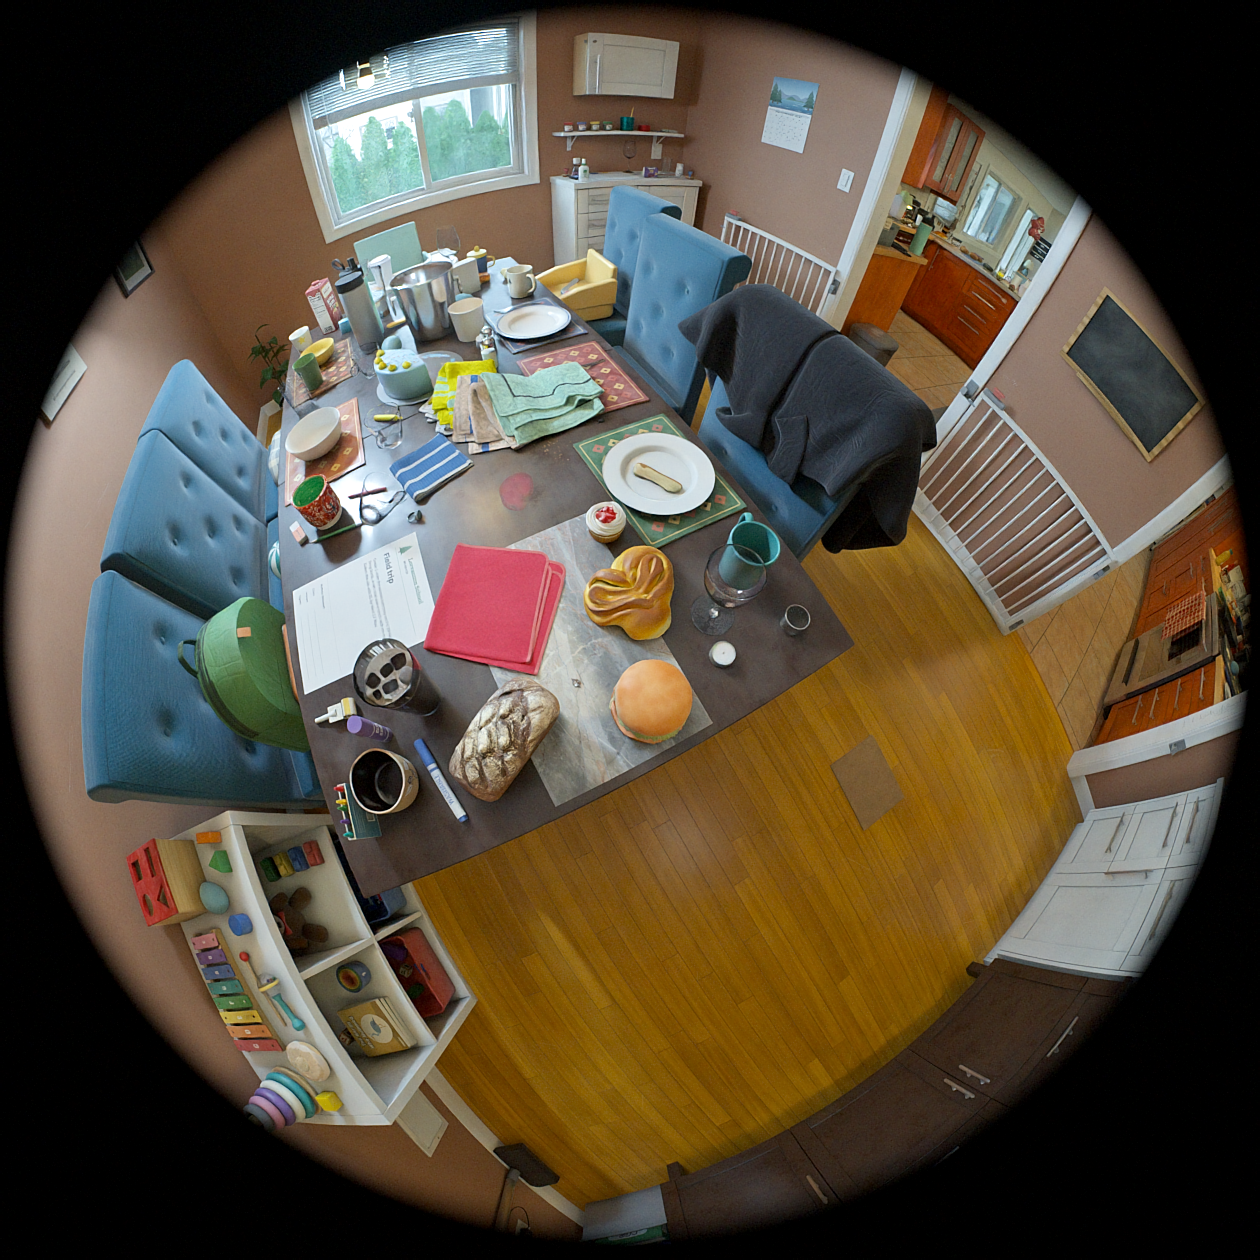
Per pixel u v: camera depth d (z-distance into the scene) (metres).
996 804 1.254
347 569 0.684
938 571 1.661
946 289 2.300
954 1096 0.428
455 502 0.747
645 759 0.592
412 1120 0.534
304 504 0.683
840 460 0.693
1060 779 1.282
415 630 0.647
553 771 0.579
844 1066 0.853
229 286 1.081
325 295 0.907
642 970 1.045
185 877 0.416
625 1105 0.814
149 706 0.425
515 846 1.183
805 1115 0.759
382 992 0.684
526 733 0.504
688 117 1.314
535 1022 0.947
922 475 1.685
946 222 2.419
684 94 1.147
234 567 0.821
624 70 0.870
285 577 0.672
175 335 0.863
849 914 1.116
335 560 0.690
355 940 0.733
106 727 0.316
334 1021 0.617
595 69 0.834
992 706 1.419
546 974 1.023
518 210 1.658
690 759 1.316
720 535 0.744
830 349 0.623
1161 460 0.558
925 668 1.473
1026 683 1.468
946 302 2.384
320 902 0.759
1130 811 0.836
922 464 1.640
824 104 0.753
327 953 0.641
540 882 1.144
